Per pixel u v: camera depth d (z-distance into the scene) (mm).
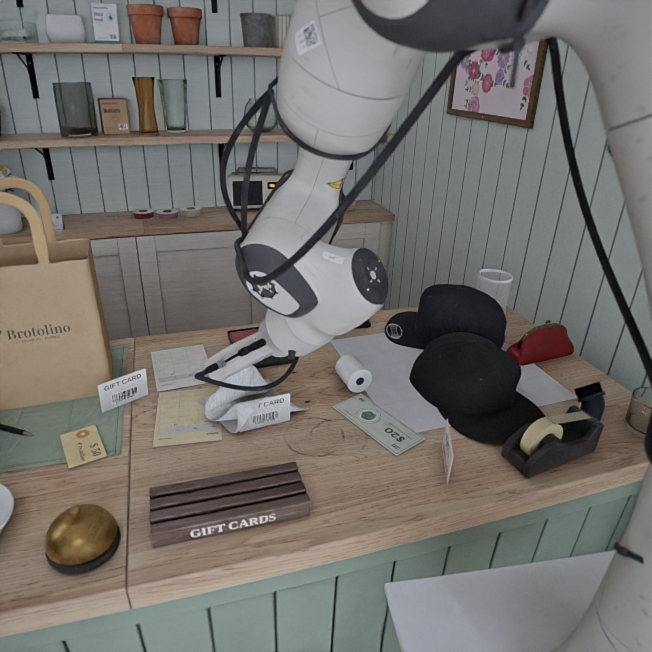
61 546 554
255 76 2137
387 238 2367
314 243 382
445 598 536
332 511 664
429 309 1041
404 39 260
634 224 267
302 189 618
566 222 1315
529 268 1476
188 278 2157
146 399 874
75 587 550
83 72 1943
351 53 353
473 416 848
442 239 1933
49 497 666
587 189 1233
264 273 566
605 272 402
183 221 2095
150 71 2011
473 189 1700
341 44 350
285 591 669
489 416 847
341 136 411
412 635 498
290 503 641
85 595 542
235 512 625
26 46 1650
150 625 621
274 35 1981
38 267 750
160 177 2207
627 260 1145
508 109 1464
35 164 2035
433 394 878
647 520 339
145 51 1764
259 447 773
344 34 345
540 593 542
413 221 2144
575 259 1301
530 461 717
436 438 804
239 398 850
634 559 332
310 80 379
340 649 777
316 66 369
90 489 683
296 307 592
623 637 342
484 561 784
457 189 1793
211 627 671
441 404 869
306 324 635
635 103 229
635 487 810
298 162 597
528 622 512
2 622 519
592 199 1224
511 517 735
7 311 761
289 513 643
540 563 577
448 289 1060
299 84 388
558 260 1359
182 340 1065
